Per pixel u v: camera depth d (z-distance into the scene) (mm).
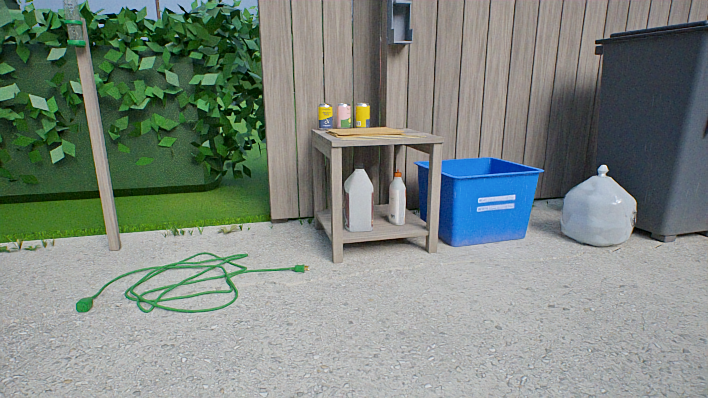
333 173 1612
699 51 1653
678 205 1858
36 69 2300
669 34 1738
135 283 1510
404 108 2178
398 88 1959
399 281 1551
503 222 1910
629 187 2025
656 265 1677
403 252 1824
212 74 2419
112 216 1820
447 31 2131
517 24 2215
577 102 2427
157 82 2462
